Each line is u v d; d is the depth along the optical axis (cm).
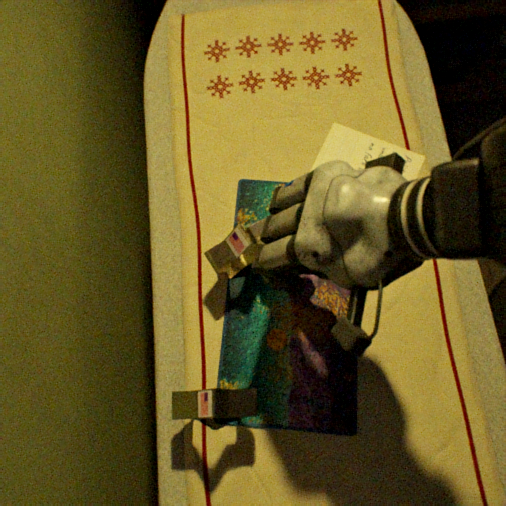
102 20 79.3
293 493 50.6
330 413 52.7
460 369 54.2
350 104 65.0
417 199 34.0
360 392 53.6
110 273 67.7
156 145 63.5
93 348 57.5
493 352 54.8
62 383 47.4
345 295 56.7
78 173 58.5
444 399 53.2
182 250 58.8
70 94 58.8
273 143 63.3
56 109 53.5
